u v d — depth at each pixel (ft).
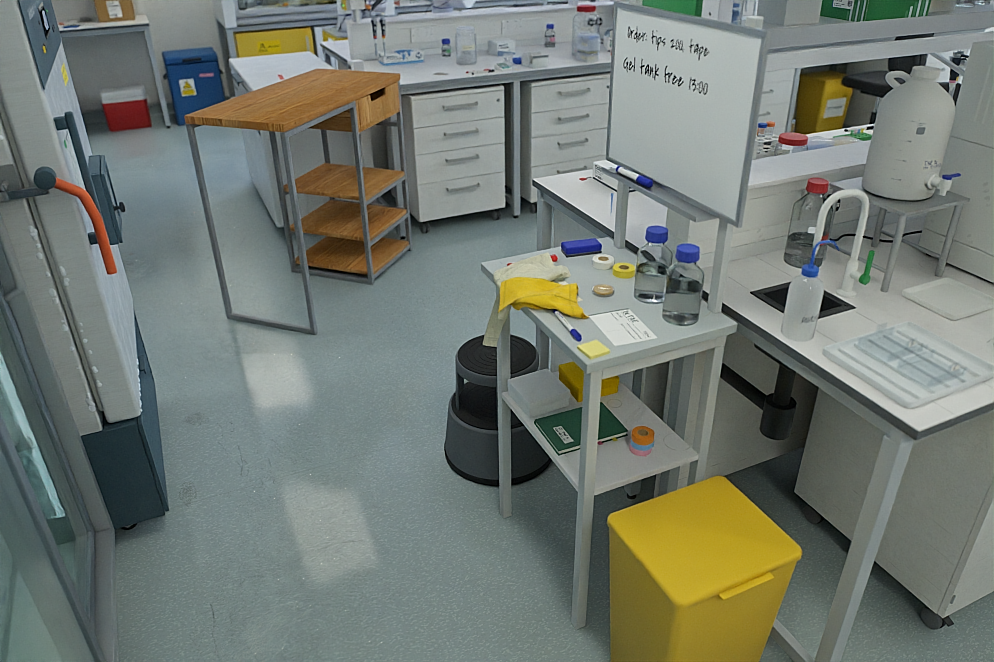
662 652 5.454
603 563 7.541
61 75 7.113
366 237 12.578
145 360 9.373
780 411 6.450
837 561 7.509
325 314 12.118
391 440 9.294
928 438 6.276
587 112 15.171
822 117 19.482
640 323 5.766
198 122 10.406
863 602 7.064
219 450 9.160
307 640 6.791
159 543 7.835
